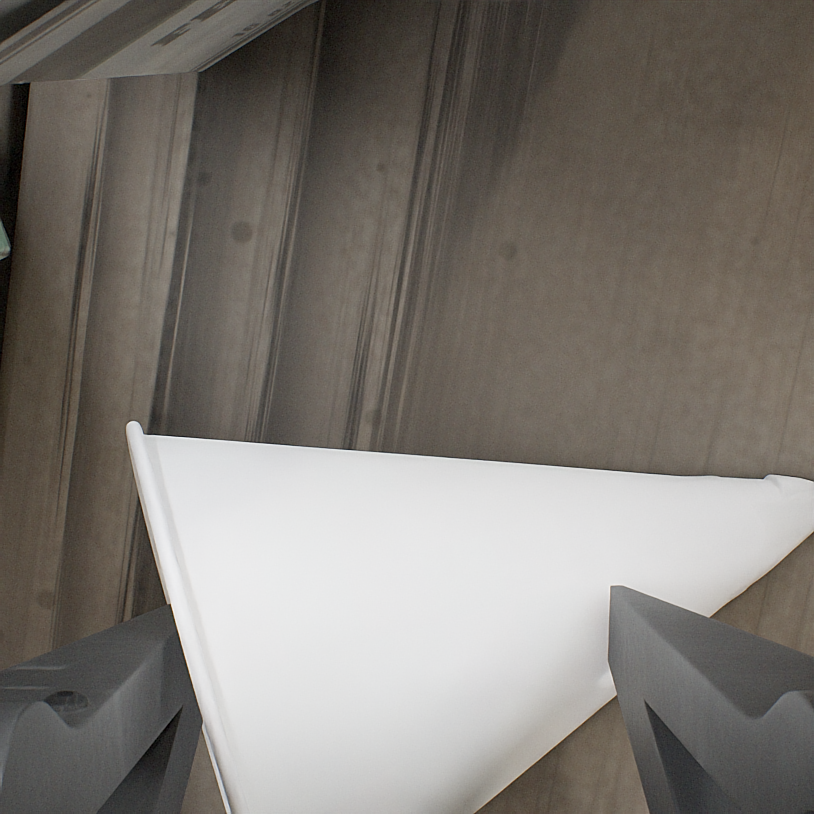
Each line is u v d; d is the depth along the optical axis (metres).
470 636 0.189
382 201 0.224
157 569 0.239
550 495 0.204
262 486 0.191
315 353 0.229
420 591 0.188
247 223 0.227
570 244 0.222
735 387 0.223
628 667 0.190
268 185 0.225
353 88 0.221
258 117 0.223
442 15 0.217
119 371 0.234
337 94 0.221
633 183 0.219
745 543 0.212
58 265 0.231
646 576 0.203
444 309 0.226
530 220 0.222
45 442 0.237
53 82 0.226
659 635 0.175
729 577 0.211
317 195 0.225
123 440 0.236
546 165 0.220
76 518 0.239
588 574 0.199
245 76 0.222
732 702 0.150
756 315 0.221
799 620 0.229
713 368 0.223
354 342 0.228
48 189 0.229
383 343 0.228
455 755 0.189
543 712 0.197
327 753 0.179
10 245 0.229
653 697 0.179
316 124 0.223
